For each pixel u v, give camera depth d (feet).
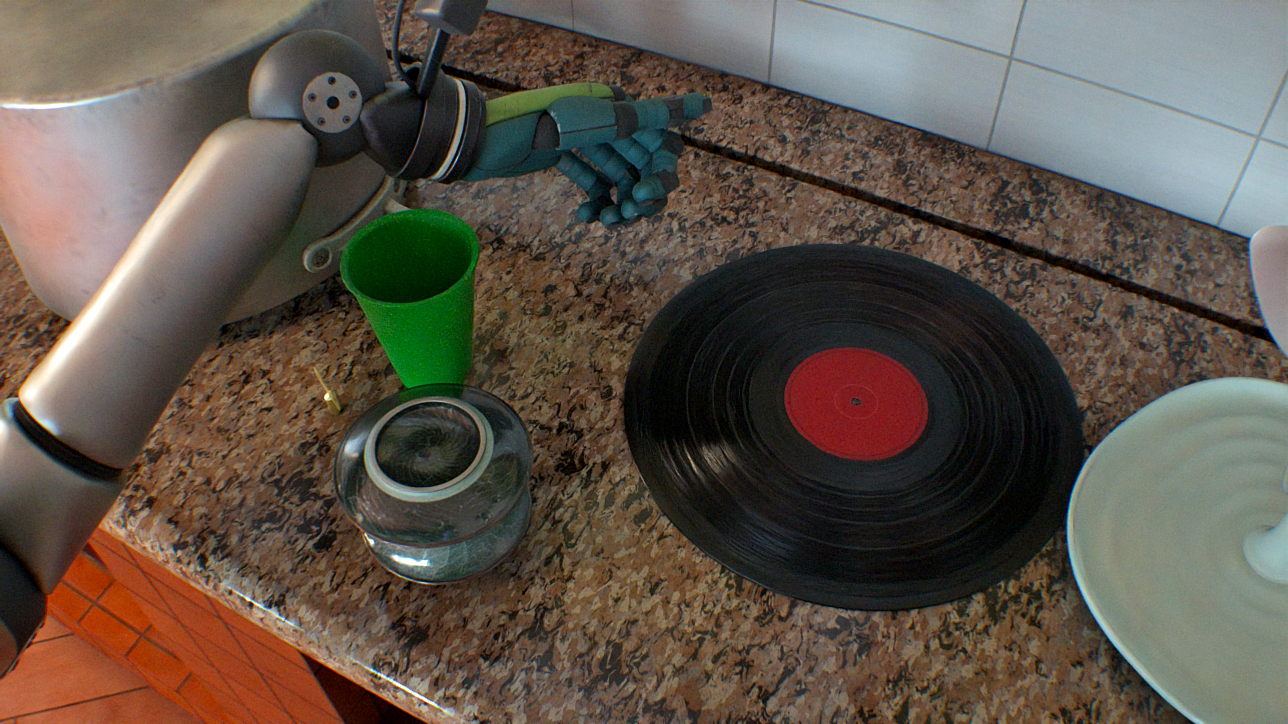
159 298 1.648
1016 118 2.697
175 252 1.650
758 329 2.364
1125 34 2.386
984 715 1.763
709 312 2.400
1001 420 2.186
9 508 1.584
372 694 3.160
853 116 2.902
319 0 2.040
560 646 1.866
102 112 1.856
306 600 1.924
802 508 2.050
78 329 1.648
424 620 1.899
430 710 1.823
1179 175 2.567
